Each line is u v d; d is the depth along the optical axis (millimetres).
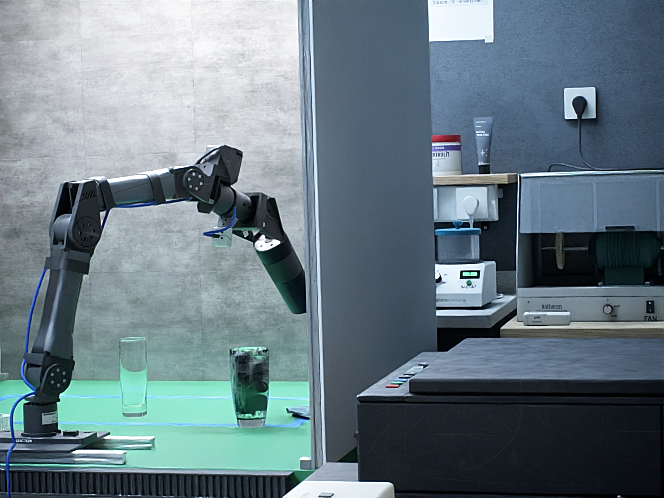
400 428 1835
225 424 3071
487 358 1994
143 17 3693
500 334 3713
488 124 4114
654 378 1772
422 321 3400
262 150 3641
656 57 4099
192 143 3681
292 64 3611
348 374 2741
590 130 4150
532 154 4191
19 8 3768
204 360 3705
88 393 3558
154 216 3715
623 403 1772
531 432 1799
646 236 3885
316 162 2556
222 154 2993
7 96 3789
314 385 2584
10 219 3806
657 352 2004
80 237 2795
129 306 3744
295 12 3602
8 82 3786
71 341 2809
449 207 4064
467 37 4213
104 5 3715
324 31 2616
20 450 2712
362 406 1845
